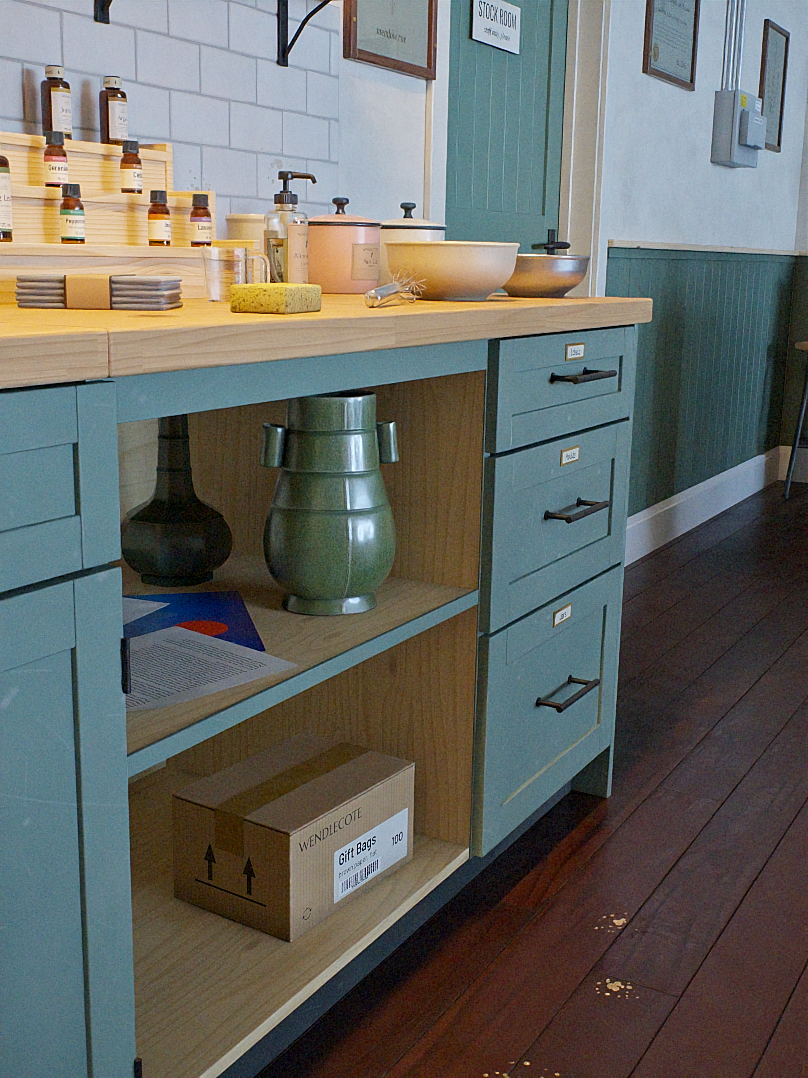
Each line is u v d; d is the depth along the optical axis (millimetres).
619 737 2628
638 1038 1610
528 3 3275
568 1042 1599
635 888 1996
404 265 1796
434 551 1802
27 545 997
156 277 1349
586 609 2108
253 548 1962
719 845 2149
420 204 2705
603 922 1891
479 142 3135
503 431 1738
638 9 3652
